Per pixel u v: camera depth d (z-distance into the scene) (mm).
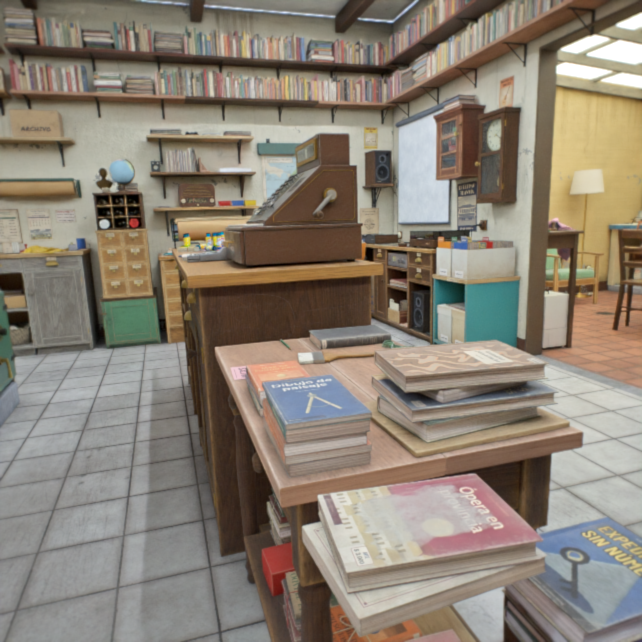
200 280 1481
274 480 711
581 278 5947
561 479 2113
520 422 840
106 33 4583
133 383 3627
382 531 535
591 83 6319
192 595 1526
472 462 764
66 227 4955
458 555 497
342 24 5159
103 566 1671
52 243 4944
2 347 3021
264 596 1268
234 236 1715
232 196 5368
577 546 690
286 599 1196
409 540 518
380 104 5424
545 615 615
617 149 6723
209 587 1557
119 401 3260
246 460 1473
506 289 3918
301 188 1638
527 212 3792
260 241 1626
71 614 1468
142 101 4900
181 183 5194
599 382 3293
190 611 1463
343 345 1412
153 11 4839
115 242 4545
